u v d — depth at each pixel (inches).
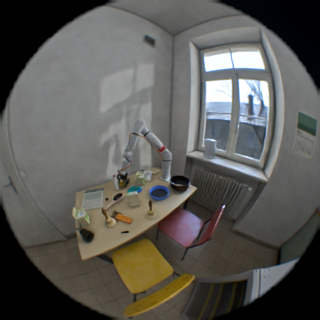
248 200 33.57
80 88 17.05
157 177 41.98
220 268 16.74
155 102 41.41
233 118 35.51
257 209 24.62
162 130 50.73
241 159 37.63
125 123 34.87
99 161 31.41
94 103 23.19
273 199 18.91
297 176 10.36
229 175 41.05
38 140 11.24
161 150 37.13
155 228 42.00
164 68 36.20
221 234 34.72
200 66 36.98
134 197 23.65
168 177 39.89
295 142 10.43
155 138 33.16
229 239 30.30
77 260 12.47
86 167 27.83
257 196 26.23
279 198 16.62
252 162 33.25
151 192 31.55
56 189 18.78
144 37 18.89
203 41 21.50
